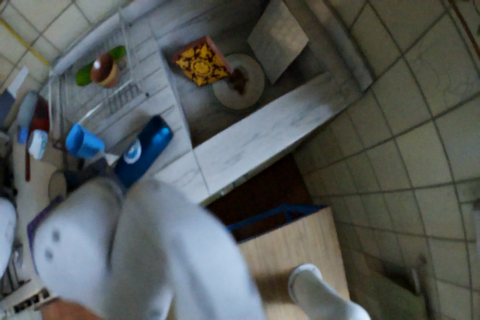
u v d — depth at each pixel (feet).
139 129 1.571
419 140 1.201
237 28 2.362
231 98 2.191
